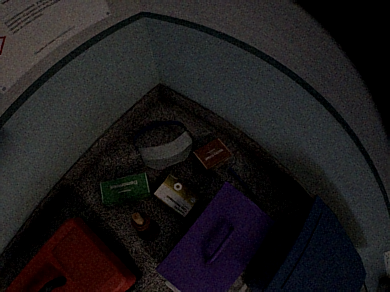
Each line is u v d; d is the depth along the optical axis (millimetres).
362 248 289
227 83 412
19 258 676
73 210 662
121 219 620
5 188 484
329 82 152
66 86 409
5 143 397
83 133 568
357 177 225
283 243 370
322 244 307
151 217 601
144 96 625
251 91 372
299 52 163
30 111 390
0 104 321
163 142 640
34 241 674
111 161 667
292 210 502
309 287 298
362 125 128
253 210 436
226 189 462
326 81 158
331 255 293
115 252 500
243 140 541
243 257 422
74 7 242
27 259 668
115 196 591
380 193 145
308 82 207
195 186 589
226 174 574
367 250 260
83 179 677
